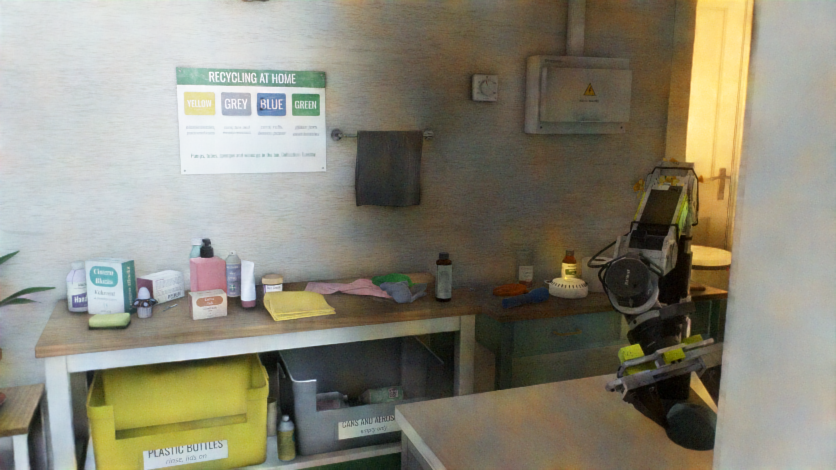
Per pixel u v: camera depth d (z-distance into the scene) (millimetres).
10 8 1785
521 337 2092
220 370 2074
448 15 2195
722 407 140
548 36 2329
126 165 1942
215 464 1783
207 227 2046
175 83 1951
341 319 1793
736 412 137
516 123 2341
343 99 2123
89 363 1615
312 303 1864
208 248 1860
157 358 1667
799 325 122
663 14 2472
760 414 131
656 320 1040
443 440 1185
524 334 2094
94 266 1776
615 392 1396
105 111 1901
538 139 2380
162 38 1920
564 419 1270
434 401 1344
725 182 3721
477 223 2352
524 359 2509
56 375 1590
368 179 2108
